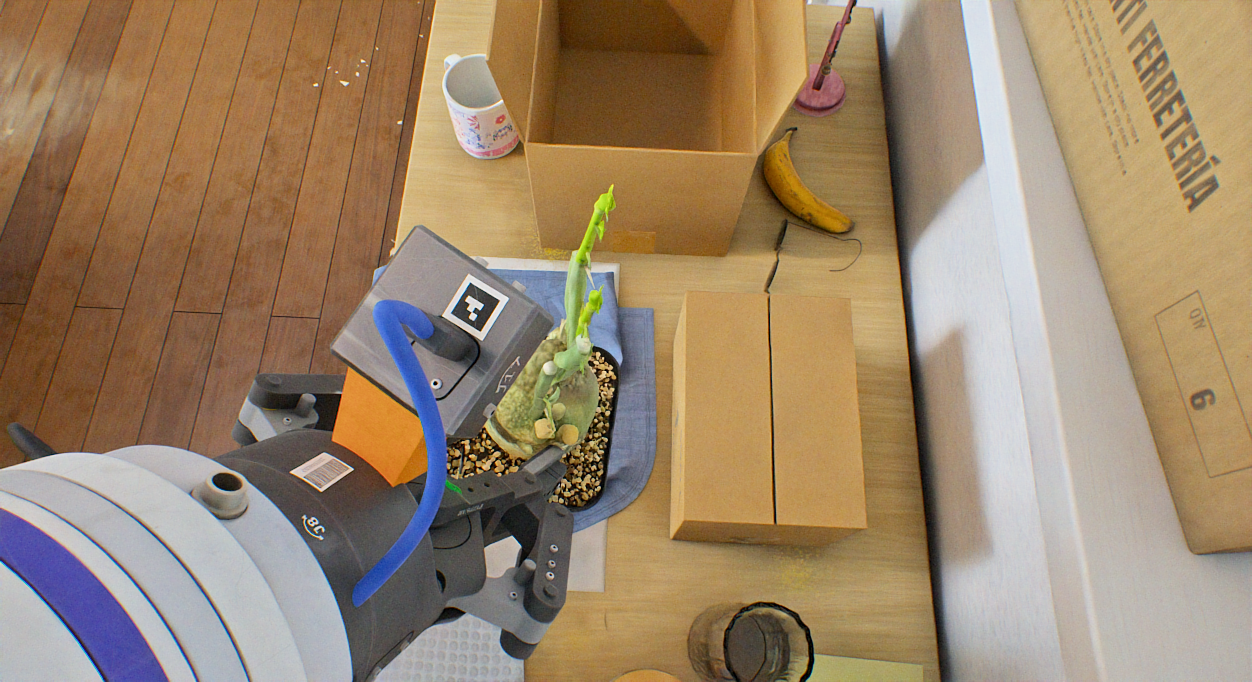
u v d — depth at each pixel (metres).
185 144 1.947
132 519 0.138
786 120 0.969
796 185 0.895
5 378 1.715
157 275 1.814
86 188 1.895
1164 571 0.231
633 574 0.766
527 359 0.213
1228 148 0.210
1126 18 0.247
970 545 0.719
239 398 1.711
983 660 0.684
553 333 0.328
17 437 0.203
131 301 1.789
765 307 0.727
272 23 2.093
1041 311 0.262
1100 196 0.263
